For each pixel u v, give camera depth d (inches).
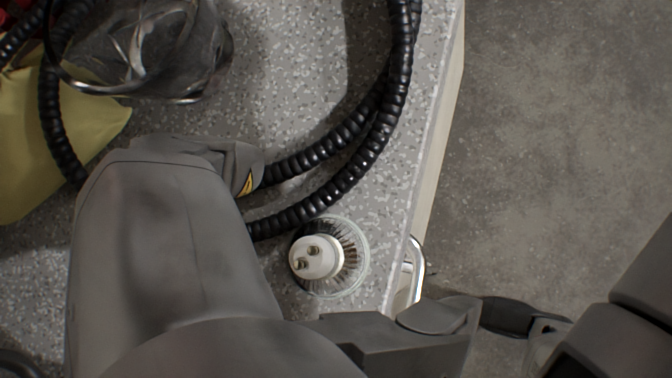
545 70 46.30
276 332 3.55
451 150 46.97
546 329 36.83
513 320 43.03
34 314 14.64
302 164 13.23
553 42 46.41
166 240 4.41
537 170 45.60
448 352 5.66
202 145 7.72
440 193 46.76
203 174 5.63
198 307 4.00
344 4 14.00
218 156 7.70
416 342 5.51
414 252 17.28
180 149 7.03
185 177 5.38
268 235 13.23
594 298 43.76
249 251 4.85
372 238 13.27
